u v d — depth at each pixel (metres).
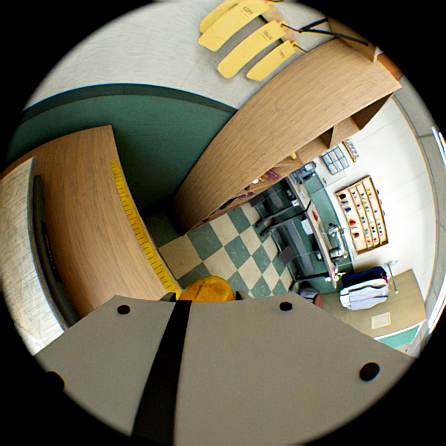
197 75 0.244
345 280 1.483
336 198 1.498
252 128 0.483
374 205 1.130
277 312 0.051
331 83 0.211
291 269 2.178
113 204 0.203
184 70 0.209
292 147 0.424
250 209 2.009
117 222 0.200
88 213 0.167
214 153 0.654
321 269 1.974
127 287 0.176
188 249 1.214
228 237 1.557
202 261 1.256
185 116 0.396
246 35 0.126
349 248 1.555
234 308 0.057
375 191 1.039
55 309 0.053
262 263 1.759
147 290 0.195
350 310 1.309
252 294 1.470
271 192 1.863
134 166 0.484
